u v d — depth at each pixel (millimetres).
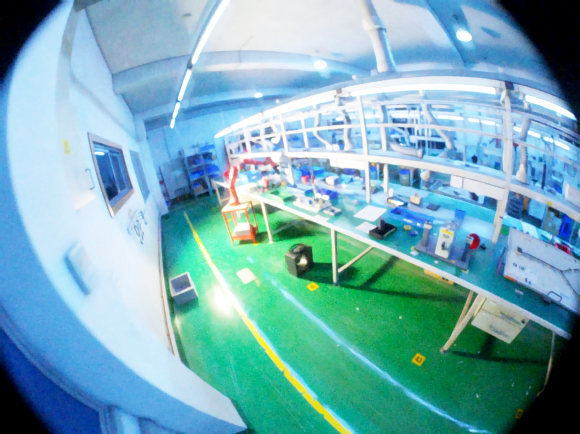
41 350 145
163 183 6113
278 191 2829
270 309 1981
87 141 948
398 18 1347
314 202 2245
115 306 441
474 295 1320
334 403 969
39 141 183
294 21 1809
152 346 546
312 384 1159
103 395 267
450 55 1652
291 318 1827
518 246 576
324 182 2904
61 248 262
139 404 349
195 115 6750
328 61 3610
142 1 586
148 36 1249
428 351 1085
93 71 904
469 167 1079
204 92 4796
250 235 3254
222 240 3598
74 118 525
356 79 1467
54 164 269
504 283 604
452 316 1262
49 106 196
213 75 3615
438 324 1266
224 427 645
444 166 1164
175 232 4385
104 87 1357
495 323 592
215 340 1675
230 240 3545
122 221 1559
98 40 751
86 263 340
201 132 7199
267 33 2130
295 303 2002
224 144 7850
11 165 90
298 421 883
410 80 887
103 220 1080
